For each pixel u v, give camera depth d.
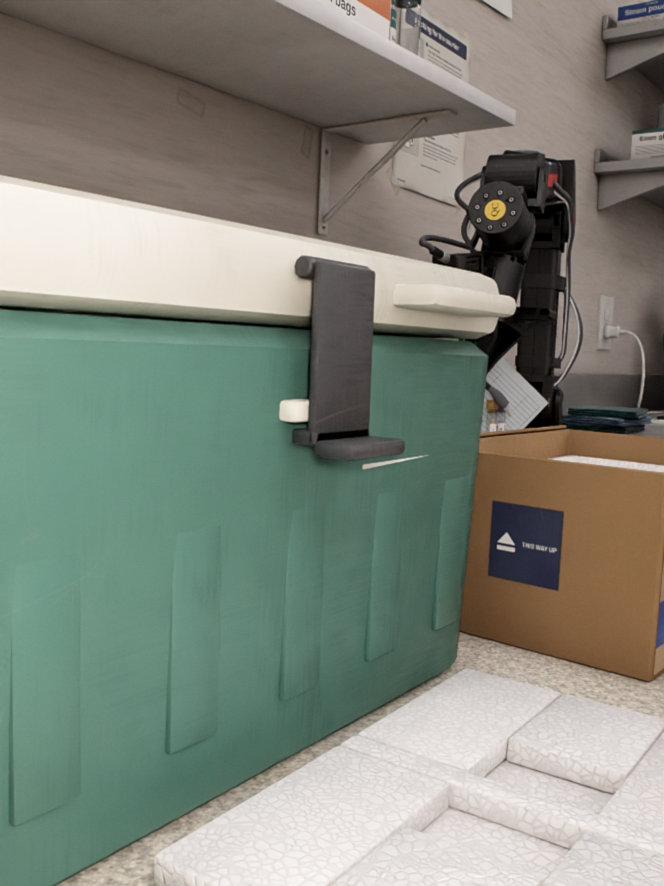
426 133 1.176
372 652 0.390
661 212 2.352
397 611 0.404
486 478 0.514
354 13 0.913
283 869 0.252
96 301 0.254
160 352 0.269
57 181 0.859
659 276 2.388
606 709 0.377
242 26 0.806
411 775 0.312
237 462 0.304
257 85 0.989
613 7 1.954
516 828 0.295
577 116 1.847
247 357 0.301
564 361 1.912
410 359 0.388
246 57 0.893
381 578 0.390
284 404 0.317
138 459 0.267
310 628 0.350
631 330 2.244
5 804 0.243
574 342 1.948
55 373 0.239
